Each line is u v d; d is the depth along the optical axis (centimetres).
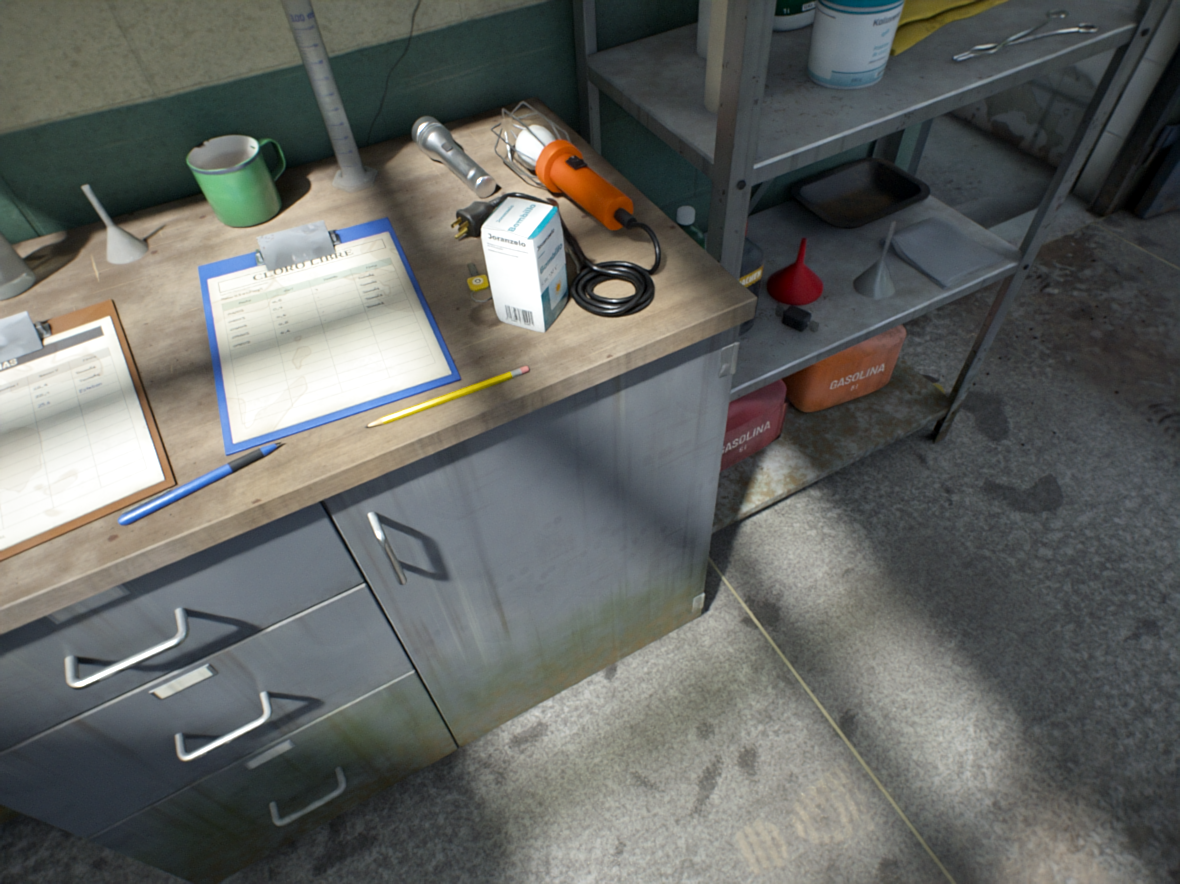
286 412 73.0
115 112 91.2
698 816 128.8
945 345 199.1
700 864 124.2
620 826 128.4
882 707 139.0
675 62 109.6
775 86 103.1
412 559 86.3
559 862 125.5
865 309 132.5
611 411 85.6
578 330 79.2
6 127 87.5
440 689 111.2
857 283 137.2
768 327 130.9
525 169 100.6
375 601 88.5
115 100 90.5
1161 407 181.5
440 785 134.2
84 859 130.4
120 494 67.5
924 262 139.0
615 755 135.8
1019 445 176.4
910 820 127.0
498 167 101.3
